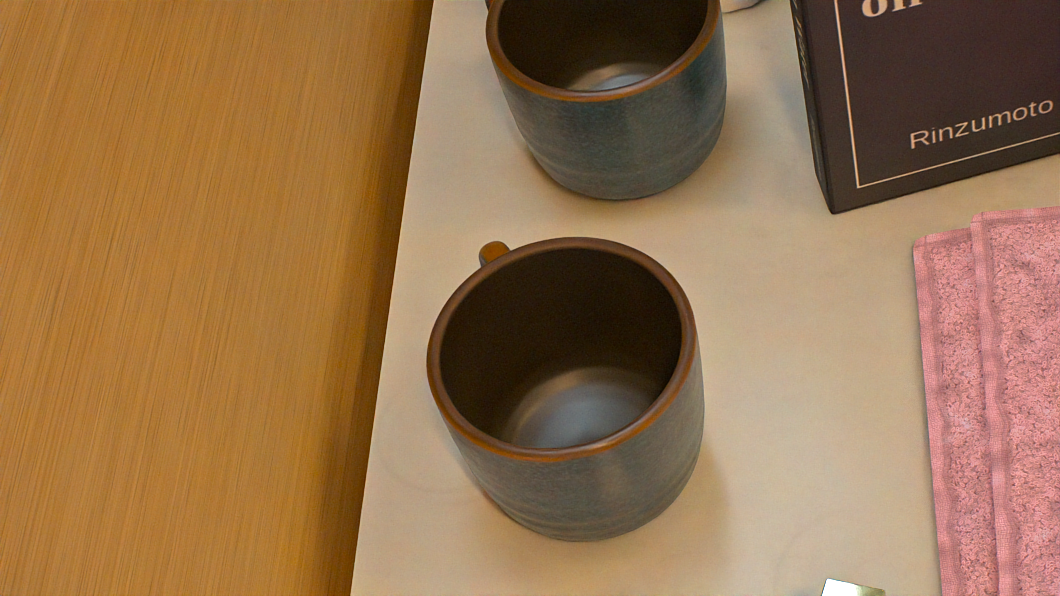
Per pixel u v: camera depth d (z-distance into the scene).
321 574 0.757
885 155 0.767
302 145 0.765
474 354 0.716
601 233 0.812
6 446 0.490
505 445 0.651
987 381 0.710
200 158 0.648
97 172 0.560
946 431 0.710
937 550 0.688
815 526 0.705
